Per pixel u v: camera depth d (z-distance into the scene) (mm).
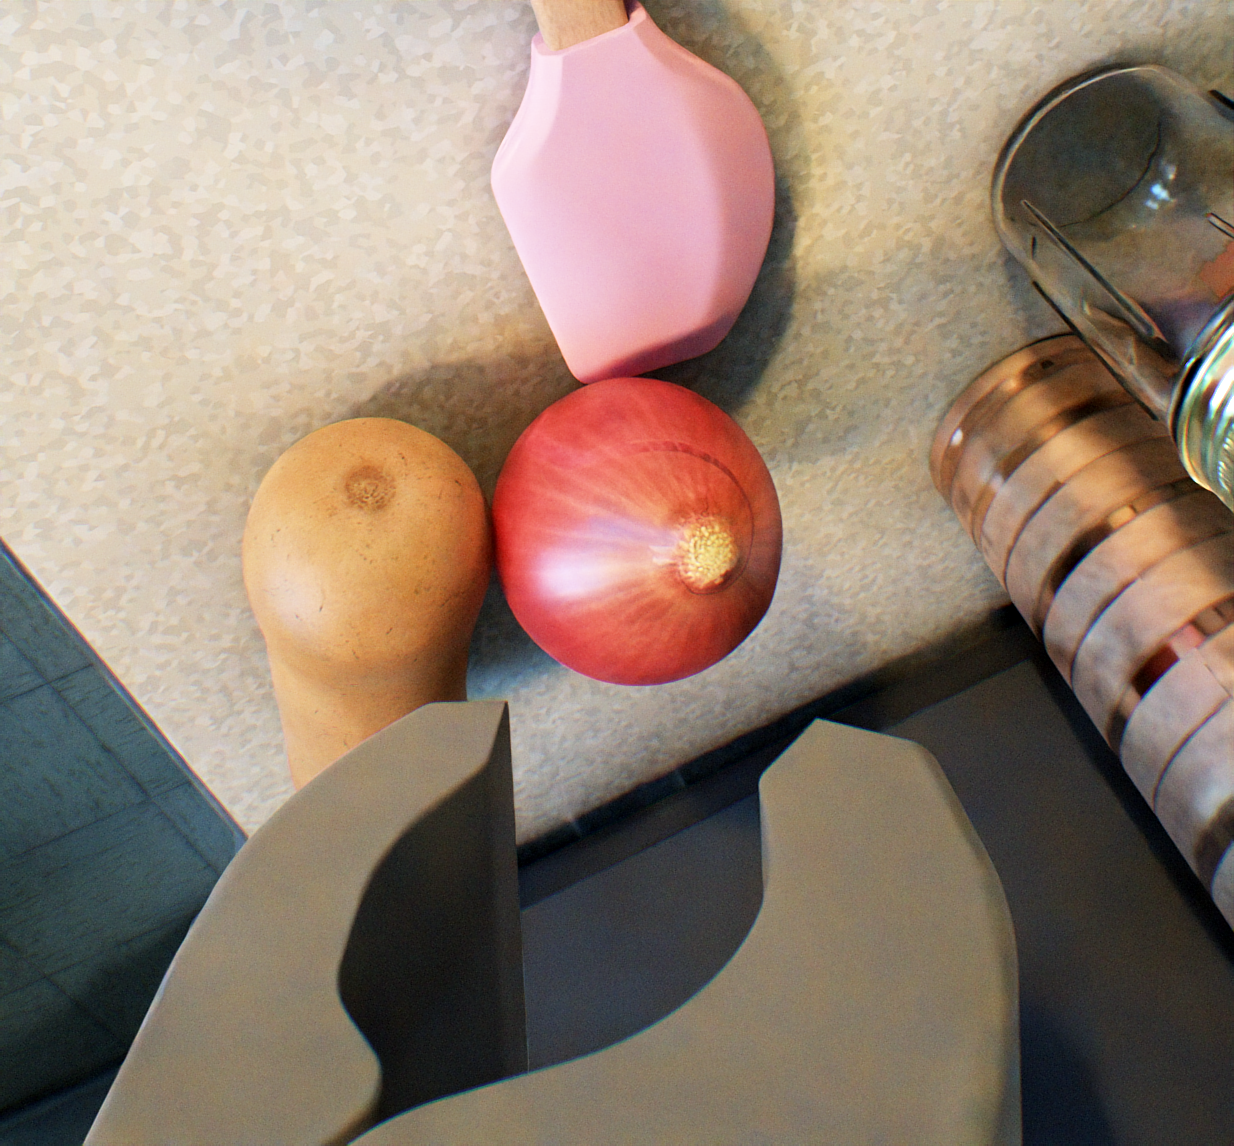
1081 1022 340
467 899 155
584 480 279
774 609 406
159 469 308
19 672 1601
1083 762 386
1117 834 369
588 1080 106
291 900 130
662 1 281
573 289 300
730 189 297
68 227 268
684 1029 111
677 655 278
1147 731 300
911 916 125
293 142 273
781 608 407
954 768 395
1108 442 341
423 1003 146
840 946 120
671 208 293
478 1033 157
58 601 320
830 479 381
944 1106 102
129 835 1820
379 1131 103
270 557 275
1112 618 314
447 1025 151
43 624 1572
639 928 389
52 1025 2000
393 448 292
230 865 138
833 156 318
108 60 252
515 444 308
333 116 272
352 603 269
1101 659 315
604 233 292
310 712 299
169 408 299
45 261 271
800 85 304
